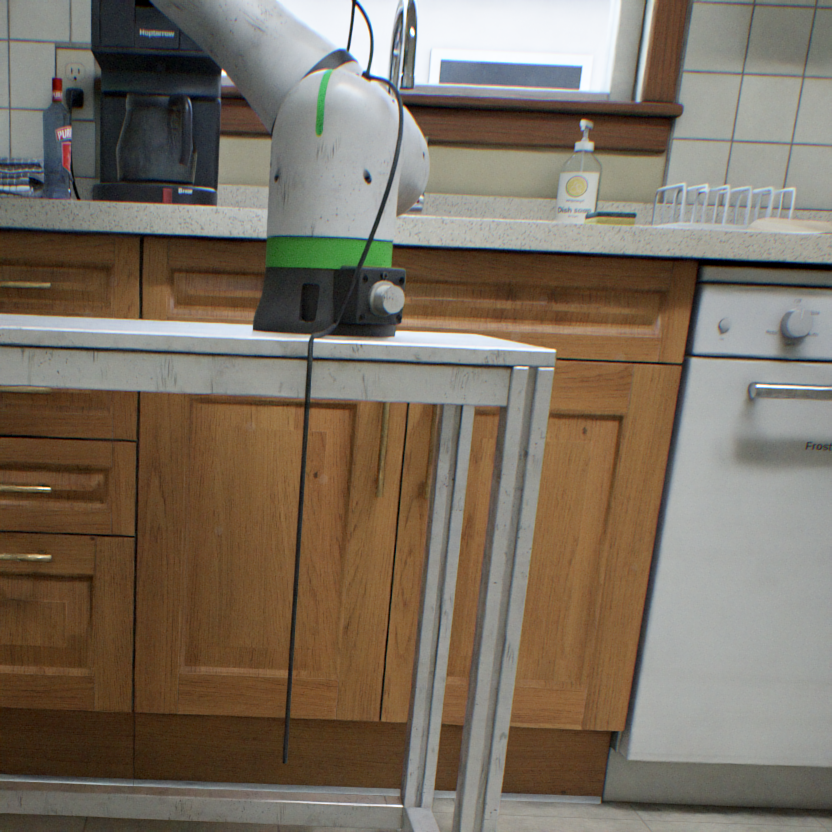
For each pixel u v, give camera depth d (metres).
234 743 2.167
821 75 2.276
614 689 2.066
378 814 1.790
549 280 1.854
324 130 1.281
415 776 1.768
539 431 1.239
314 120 1.281
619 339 1.882
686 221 2.344
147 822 2.046
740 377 1.889
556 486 1.956
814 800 2.210
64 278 1.858
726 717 2.070
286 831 2.034
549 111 2.283
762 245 1.797
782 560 1.982
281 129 1.309
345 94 1.270
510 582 1.296
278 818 1.793
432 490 1.658
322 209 1.305
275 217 1.340
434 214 2.341
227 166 2.332
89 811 1.792
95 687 2.066
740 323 1.859
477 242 1.796
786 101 2.290
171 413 1.919
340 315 1.265
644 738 2.082
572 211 2.258
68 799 1.786
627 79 2.323
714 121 2.302
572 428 1.931
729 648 2.030
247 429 1.928
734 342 1.868
